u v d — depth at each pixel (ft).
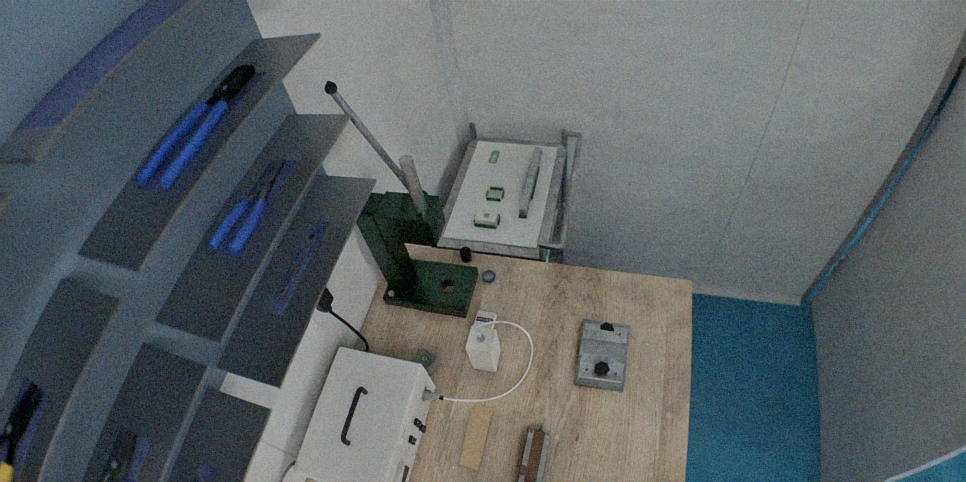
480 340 2.942
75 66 1.046
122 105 1.298
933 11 2.660
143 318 1.513
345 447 2.518
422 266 3.635
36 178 1.009
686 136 4.590
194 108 1.506
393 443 2.518
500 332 3.353
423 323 3.450
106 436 1.285
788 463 4.997
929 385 3.158
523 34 4.081
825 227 5.066
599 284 3.510
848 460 4.254
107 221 1.267
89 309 1.056
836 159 4.251
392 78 3.439
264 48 1.809
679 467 2.663
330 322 3.033
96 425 1.277
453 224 4.304
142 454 1.247
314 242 2.325
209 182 1.799
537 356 3.217
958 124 3.054
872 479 3.670
